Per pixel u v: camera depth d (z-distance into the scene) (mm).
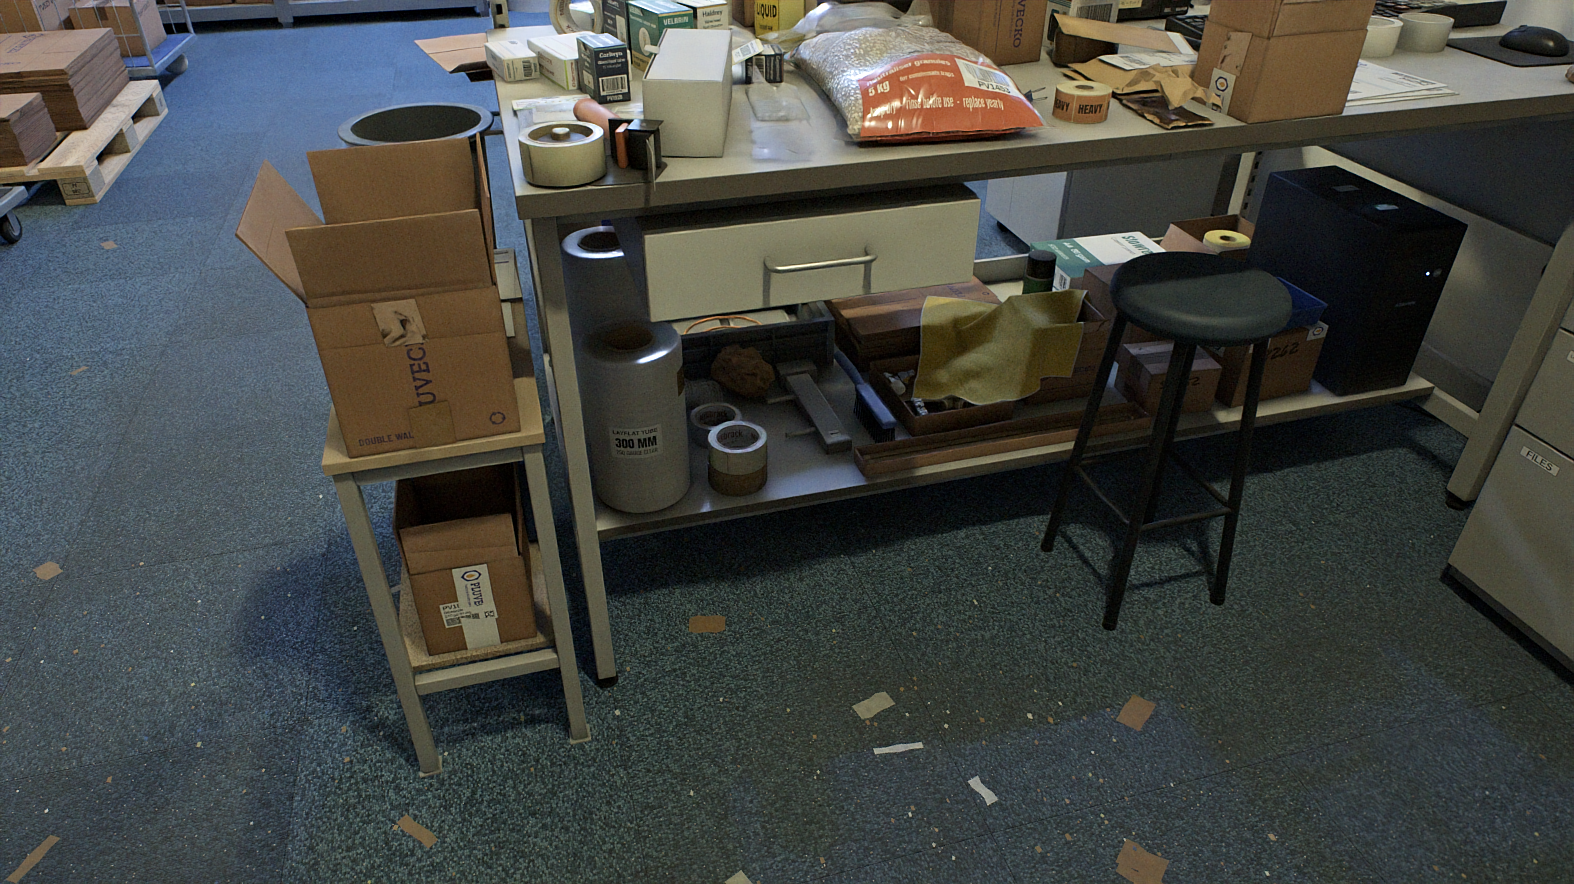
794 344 2150
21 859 1460
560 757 1607
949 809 1525
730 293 1330
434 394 1239
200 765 1596
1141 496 1703
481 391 1254
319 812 1524
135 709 1692
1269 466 2265
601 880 1430
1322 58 1367
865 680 1740
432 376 1224
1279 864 1448
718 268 1306
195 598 1917
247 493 2193
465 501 1621
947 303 2246
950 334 2160
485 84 4989
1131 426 1977
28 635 1837
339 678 1748
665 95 1236
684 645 1811
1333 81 1392
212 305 2956
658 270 1285
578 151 1166
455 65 2329
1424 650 1795
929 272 1396
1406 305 1996
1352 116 1429
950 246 1383
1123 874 1435
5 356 2705
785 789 1556
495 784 1565
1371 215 1966
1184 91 1350
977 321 2141
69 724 1666
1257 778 1570
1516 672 1751
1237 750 1615
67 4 4670
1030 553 2019
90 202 3640
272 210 1202
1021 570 1976
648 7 1572
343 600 1911
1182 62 1540
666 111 1247
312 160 1289
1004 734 1643
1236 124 1391
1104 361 1761
